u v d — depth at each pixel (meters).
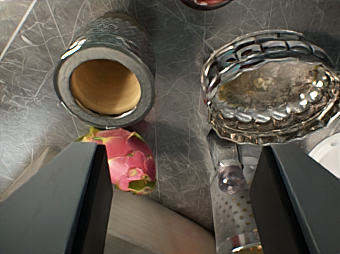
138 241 0.469
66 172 0.062
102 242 0.068
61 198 0.057
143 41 0.281
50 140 0.449
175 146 0.460
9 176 0.500
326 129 0.442
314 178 0.063
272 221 0.065
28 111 0.413
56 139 0.448
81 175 0.062
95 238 0.061
